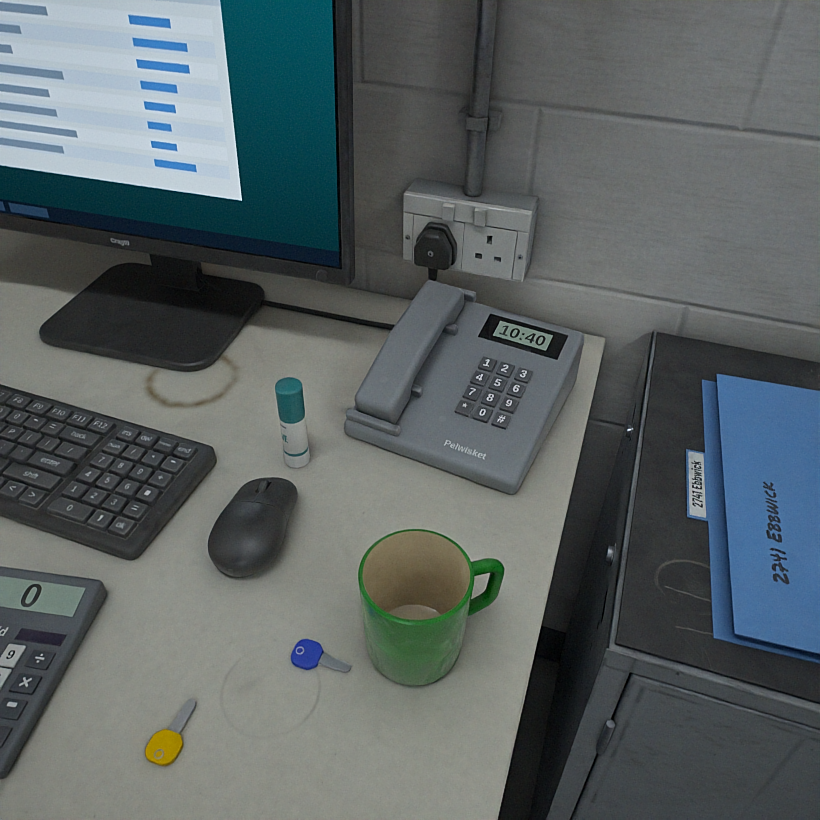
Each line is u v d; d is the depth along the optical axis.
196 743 0.507
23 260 1.007
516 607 0.597
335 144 0.677
